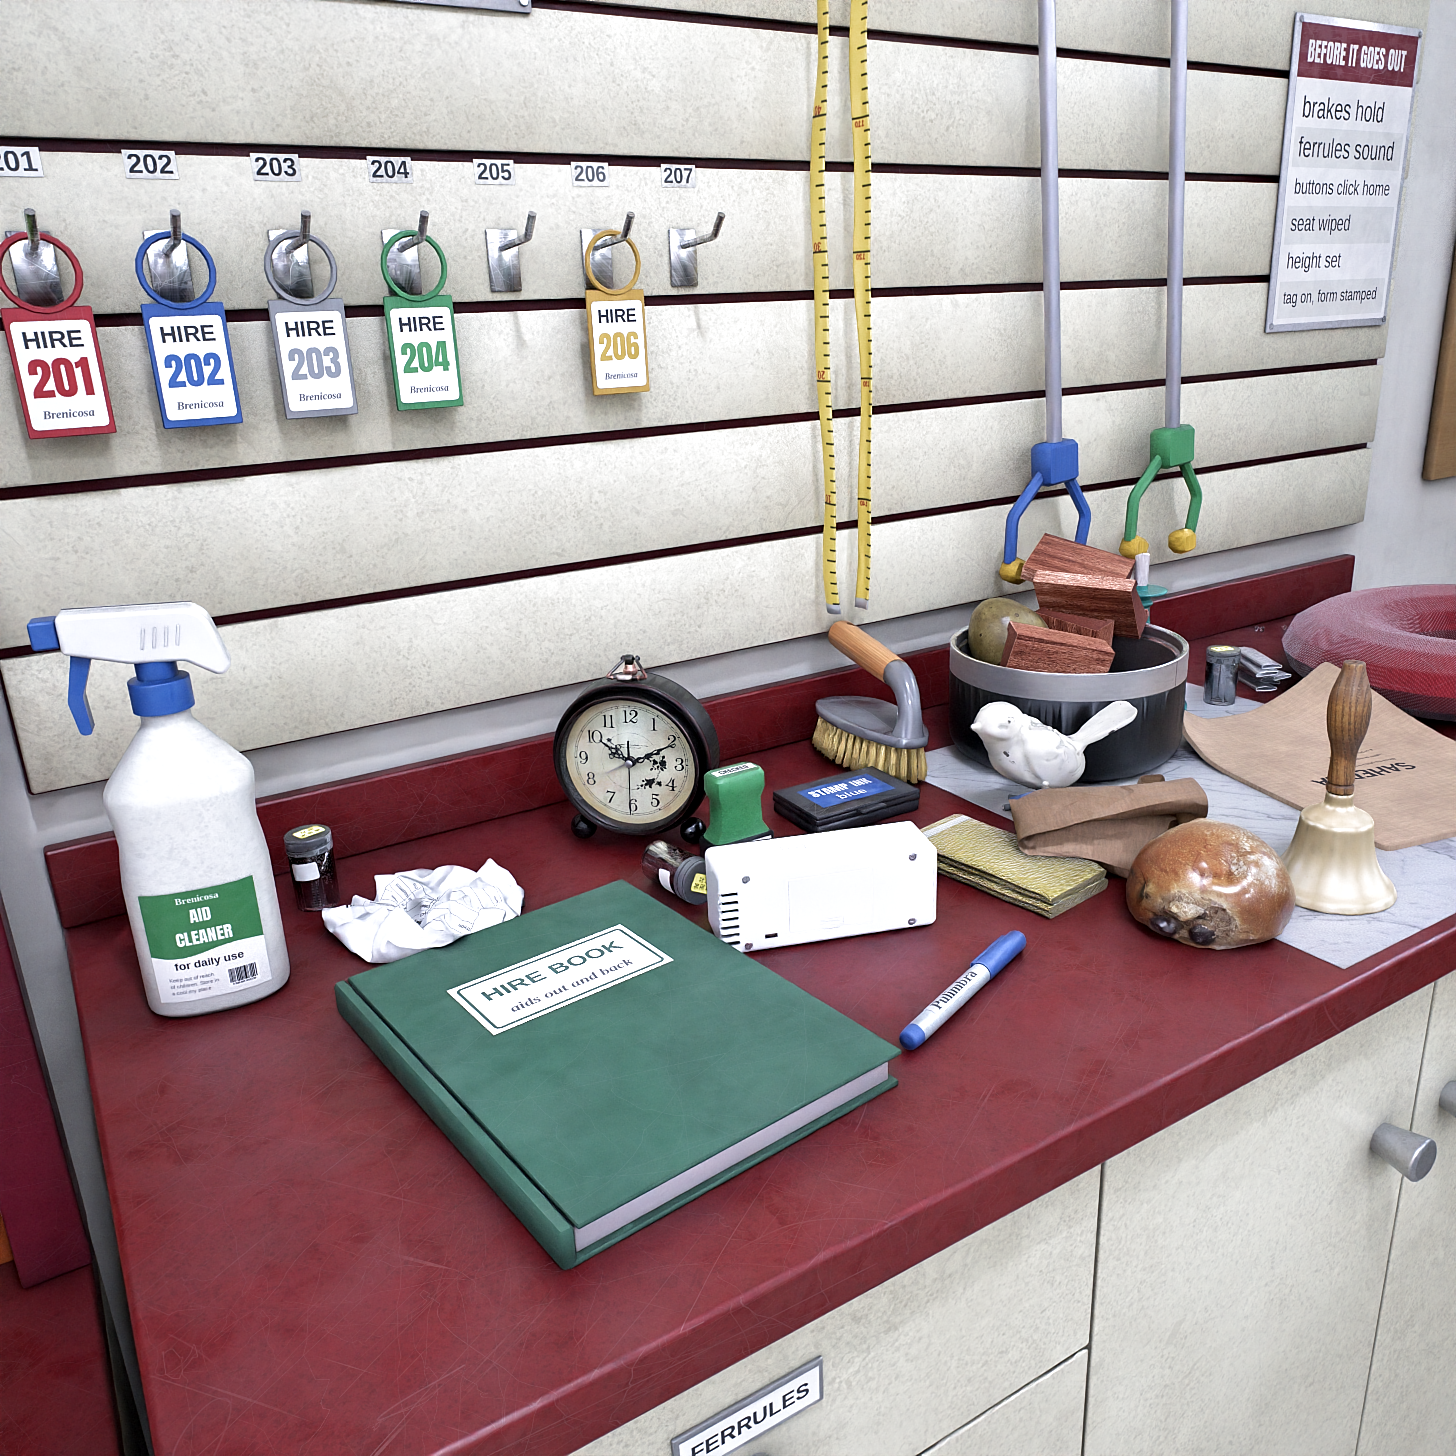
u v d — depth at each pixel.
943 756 1.080
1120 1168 0.657
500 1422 0.446
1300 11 1.230
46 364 0.713
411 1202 0.559
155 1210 0.561
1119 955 0.742
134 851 0.680
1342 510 1.490
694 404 0.979
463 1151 0.584
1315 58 1.253
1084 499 1.189
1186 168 1.202
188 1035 0.701
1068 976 0.722
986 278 1.104
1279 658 1.327
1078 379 1.197
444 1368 0.469
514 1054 0.633
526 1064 0.624
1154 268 1.214
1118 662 1.124
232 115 0.756
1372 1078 0.789
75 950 0.805
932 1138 0.586
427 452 0.884
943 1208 0.551
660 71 0.894
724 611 1.045
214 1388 0.464
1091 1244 0.661
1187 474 1.263
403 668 0.906
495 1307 0.497
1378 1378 0.924
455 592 0.913
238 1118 0.624
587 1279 0.509
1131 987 0.707
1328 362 1.402
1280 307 1.324
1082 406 1.210
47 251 0.721
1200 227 1.233
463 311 0.872
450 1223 0.545
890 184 1.024
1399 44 1.317
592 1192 0.530
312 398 0.796
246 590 0.833
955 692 1.053
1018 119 1.077
